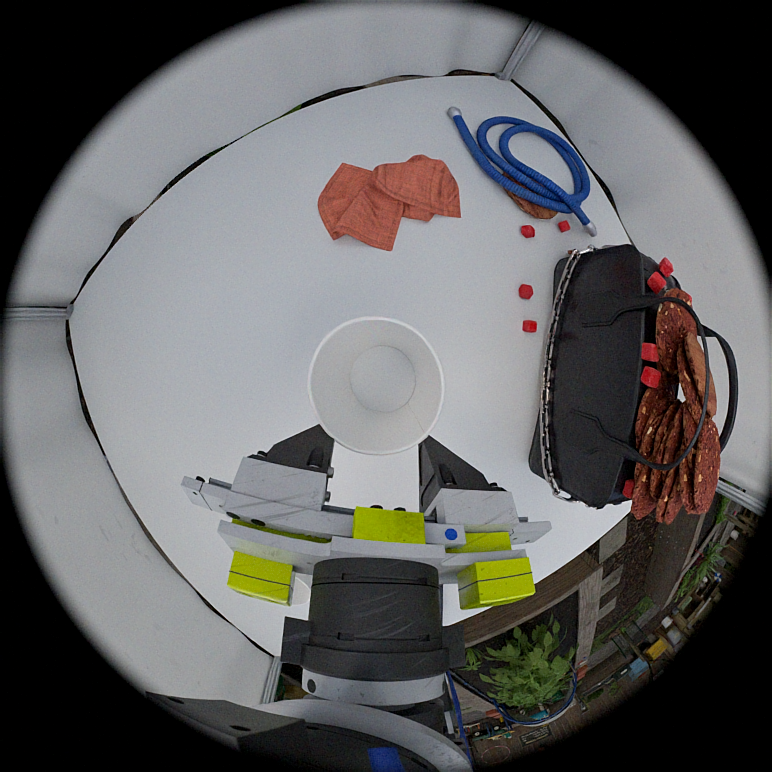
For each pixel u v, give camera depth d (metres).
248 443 0.389
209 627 0.388
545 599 0.840
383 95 0.317
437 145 0.341
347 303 0.371
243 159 0.324
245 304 0.363
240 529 0.096
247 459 0.123
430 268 0.371
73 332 0.332
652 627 2.174
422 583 0.094
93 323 0.338
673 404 0.179
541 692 0.641
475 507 0.130
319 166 0.338
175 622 0.310
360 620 0.075
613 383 0.243
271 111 0.288
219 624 0.420
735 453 0.224
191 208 0.330
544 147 0.344
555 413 0.352
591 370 0.283
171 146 0.233
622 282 0.225
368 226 0.347
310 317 0.371
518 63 0.235
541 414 0.376
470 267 0.373
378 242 0.360
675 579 1.059
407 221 0.359
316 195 0.346
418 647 0.070
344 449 0.398
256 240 0.350
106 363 0.353
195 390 0.374
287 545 0.097
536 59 0.197
